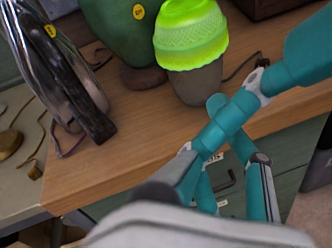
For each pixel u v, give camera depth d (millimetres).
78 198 368
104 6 334
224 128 112
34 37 265
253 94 104
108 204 449
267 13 491
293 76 88
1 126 726
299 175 586
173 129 379
